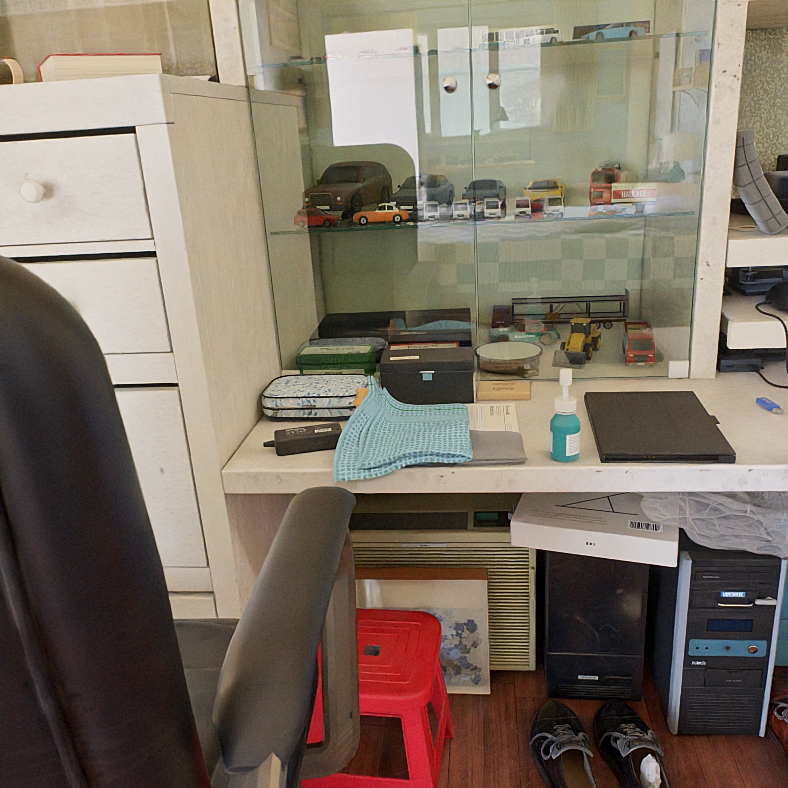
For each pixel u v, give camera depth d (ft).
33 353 1.157
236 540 3.829
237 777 1.722
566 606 4.630
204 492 3.673
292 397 4.064
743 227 4.465
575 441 3.401
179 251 3.268
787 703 4.485
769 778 4.238
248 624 1.938
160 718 1.524
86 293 3.382
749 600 4.166
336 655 2.925
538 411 4.066
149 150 3.132
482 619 4.941
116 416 1.318
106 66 3.303
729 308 4.406
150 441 3.603
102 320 3.419
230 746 1.728
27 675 1.352
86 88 3.072
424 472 3.470
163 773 1.573
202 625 3.293
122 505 1.335
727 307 4.431
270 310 4.518
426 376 4.200
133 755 1.497
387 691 3.787
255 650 1.843
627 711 4.567
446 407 4.077
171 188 3.177
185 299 3.341
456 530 4.843
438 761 4.120
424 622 4.312
